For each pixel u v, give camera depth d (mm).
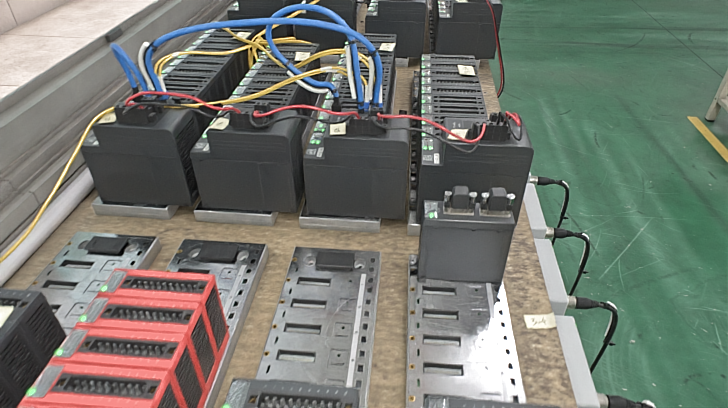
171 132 593
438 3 1112
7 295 422
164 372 362
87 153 625
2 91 1780
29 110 665
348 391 350
